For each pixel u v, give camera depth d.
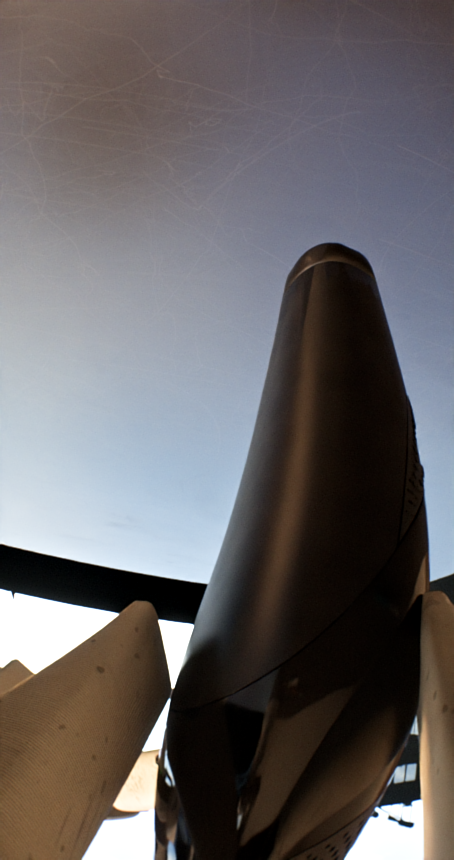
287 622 0.058
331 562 0.062
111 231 0.250
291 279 0.115
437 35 0.142
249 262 0.262
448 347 0.303
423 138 0.185
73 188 0.226
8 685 0.256
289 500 0.071
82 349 0.338
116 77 0.175
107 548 0.761
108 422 0.421
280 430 0.083
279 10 0.145
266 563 0.065
